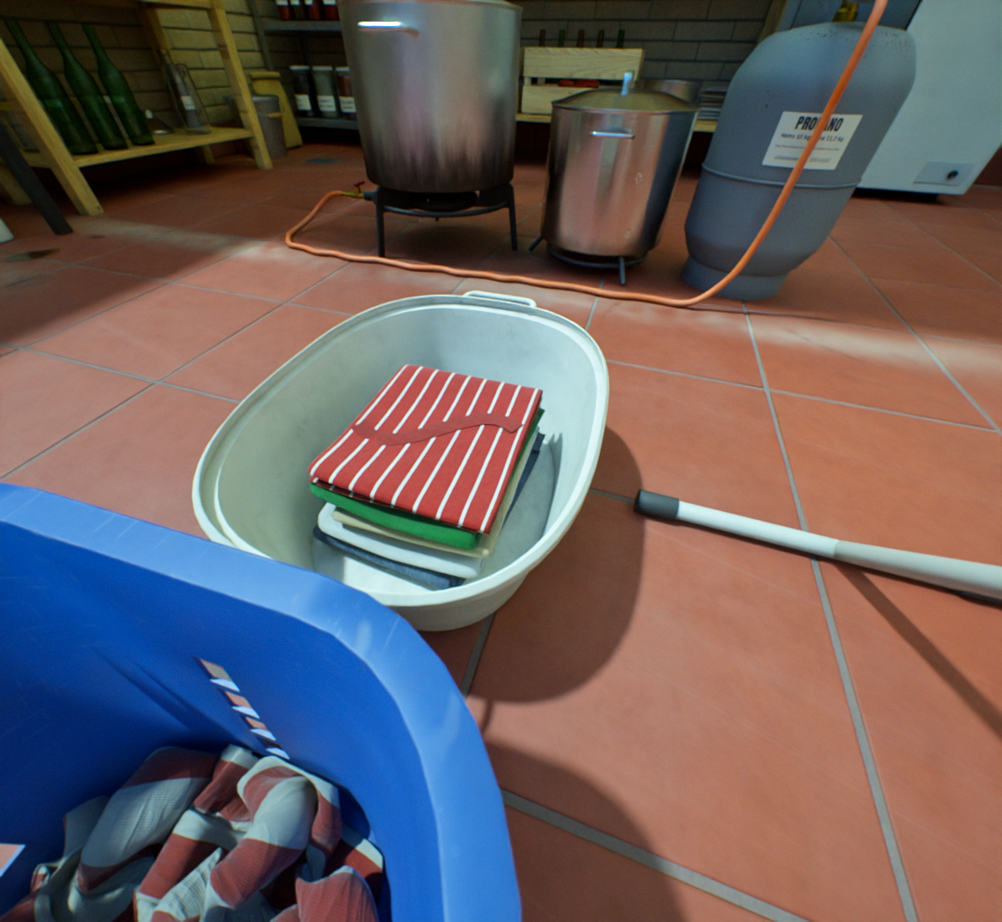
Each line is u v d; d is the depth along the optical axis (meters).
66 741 0.254
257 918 0.235
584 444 0.384
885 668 0.367
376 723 0.150
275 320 0.824
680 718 0.336
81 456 0.541
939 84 1.382
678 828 0.288
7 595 0.199
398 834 0.179
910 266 1.103
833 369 0.725
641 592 0.415
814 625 0.394
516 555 0.439
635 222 0.896
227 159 2.039
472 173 0.927
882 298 0.952
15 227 1.221
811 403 0.651
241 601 0.144
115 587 0.174
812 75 0.656
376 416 0.442
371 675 0.130
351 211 1.402
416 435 0.423
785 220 0.785
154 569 0.152
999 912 0.262
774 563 0.442
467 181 0.934
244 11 2.030
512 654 0.370
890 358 0.755
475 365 0.585
